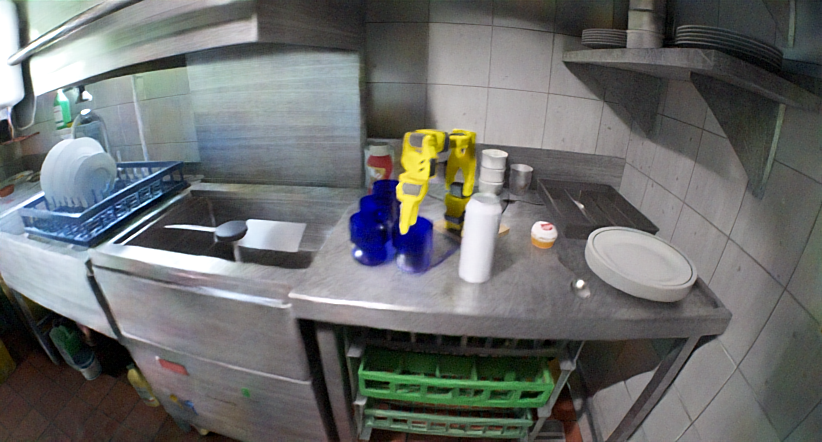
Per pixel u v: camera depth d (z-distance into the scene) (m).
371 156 0.937
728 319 0.516
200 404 0.894
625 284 0.593
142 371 0.903
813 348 0.288
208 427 0.972
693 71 0.398
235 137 1.108
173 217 1.035
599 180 1.102
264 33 0.423
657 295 0.563
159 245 0.971
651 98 0.849
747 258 0.498
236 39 0.406
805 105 0.291
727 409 0.465
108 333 0.814
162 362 0.817
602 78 0.852
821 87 0.271
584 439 1.106
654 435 0.697
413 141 0.594
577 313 0.559
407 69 1.051
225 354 0.734
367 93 1.101
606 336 0.561
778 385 0.347
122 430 1.007
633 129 1.015
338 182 1.141
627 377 0.917
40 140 1.346
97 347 1.384
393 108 1.114
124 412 1.089
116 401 1.127
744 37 0.314
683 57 0.373
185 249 1.108
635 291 0.580
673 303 0.582
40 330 1.105
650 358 0.814
